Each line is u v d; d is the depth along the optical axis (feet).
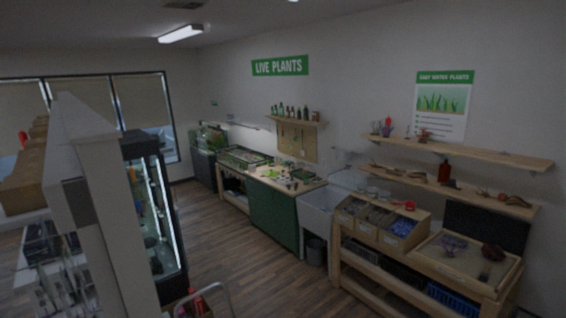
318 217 9.896
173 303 7.798
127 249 2.989
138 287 3.158
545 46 5.791
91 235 2.793
